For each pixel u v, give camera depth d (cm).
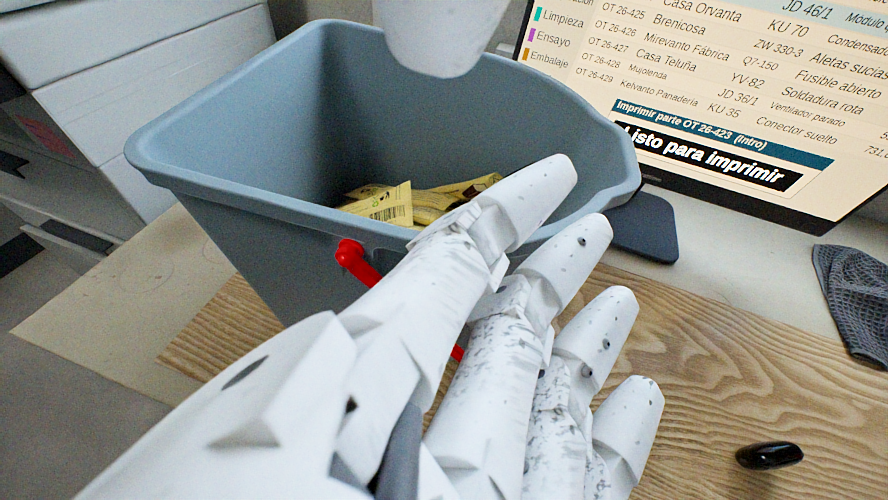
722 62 40.9
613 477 6.9
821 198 46.5
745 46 39.2
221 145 28.2
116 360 37.4
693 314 50.4
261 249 26.2
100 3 45.5
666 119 46.8
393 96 43.3
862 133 40.6
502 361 5.2
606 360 7.6
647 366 44.2
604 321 8.0
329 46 39.7
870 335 51.2
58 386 99.4
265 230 23.8
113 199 58.3
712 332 48.7
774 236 64.4
